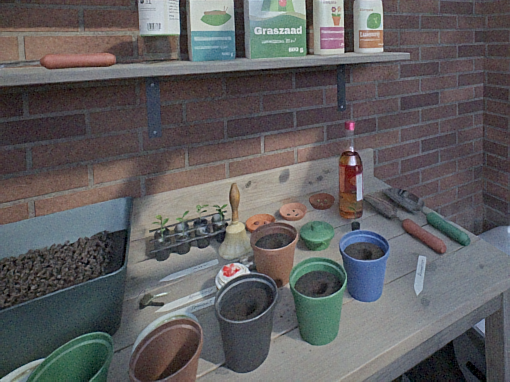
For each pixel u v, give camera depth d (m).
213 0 0.803
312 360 0.506
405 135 1.270
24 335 0.495
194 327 0.487
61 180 0.766
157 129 0.852
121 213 0.793
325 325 0.523
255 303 0.531
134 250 0.782
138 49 0.830
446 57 1.361
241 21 0.952
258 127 0.989
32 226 0.718
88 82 0.783
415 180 1.305
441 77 1.352
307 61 0.824
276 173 0.996
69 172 0.773
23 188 0.736
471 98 1.447
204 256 0.753
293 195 1.026
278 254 0.636
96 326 0.539
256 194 0.968
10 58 0.717
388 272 0.687
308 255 0.748
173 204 0.861
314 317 0.518
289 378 0.481
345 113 1.134
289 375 0.485
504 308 0.698
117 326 0.562
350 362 0.502
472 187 1.475
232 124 0.951
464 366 1.217
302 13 0.895
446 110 1.374
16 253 0.704
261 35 0.849
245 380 0.481
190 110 0.895
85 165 0.787
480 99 1.477
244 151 0.971
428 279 0.665
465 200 1.455
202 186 0.896
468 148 1.451
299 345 0.530
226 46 0.824
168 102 0.868
